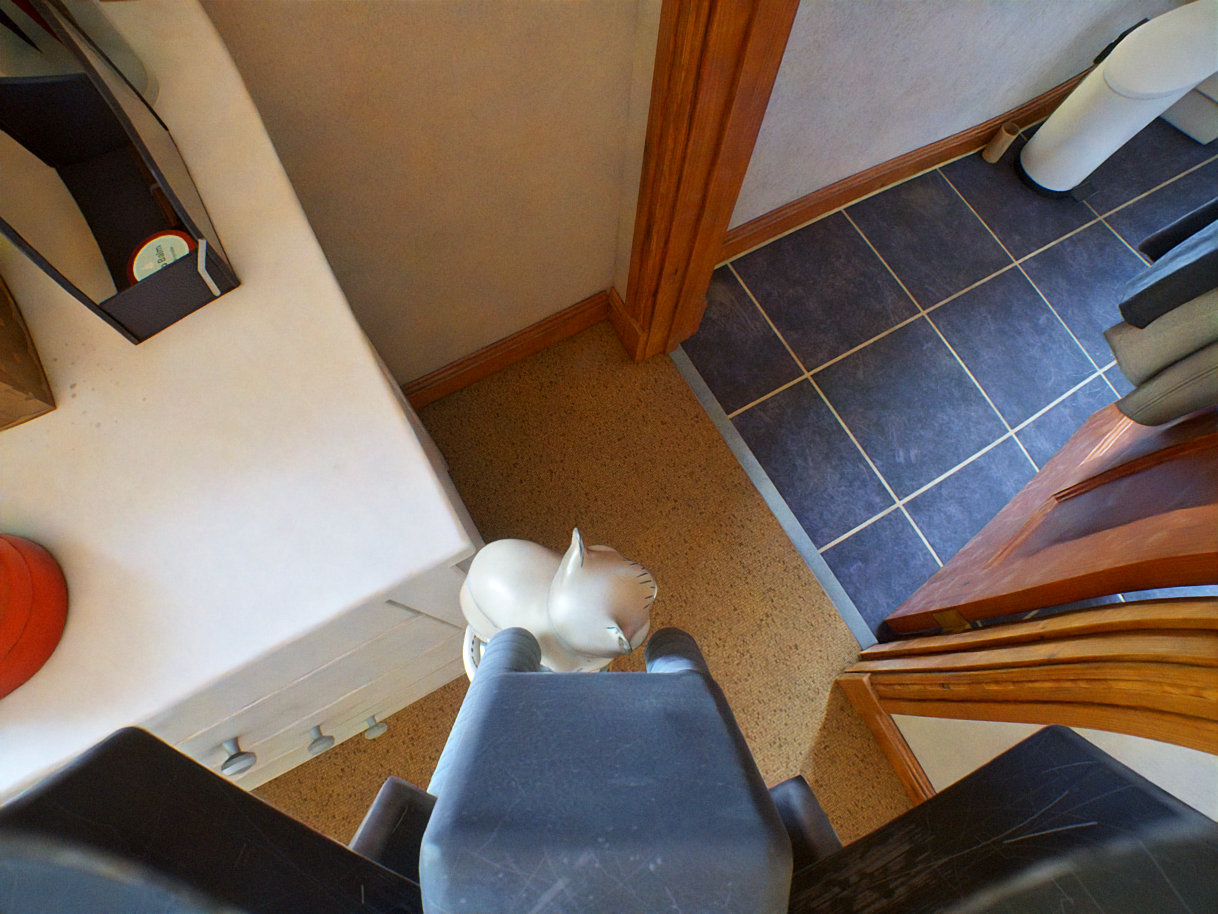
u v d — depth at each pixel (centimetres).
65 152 38.4
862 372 143.4
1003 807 7.3
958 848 7.2
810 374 143.0
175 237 35.3
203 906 6.4
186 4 43.8
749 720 121.1
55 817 6.4
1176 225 87.0
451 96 76.4
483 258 107.3
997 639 82.0
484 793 5.8
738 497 133.9
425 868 5.1
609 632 16.9
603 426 137.7
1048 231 157.9
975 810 7.5
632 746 6.6
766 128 115.2
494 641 18.4
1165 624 56.4
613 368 141.8
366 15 61.4
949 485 136.2
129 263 34.8
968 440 139.4
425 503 33.6
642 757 6.4
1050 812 6.9
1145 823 6.5
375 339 111.5
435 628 58.1
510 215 101.5
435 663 79.5
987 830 7.2
